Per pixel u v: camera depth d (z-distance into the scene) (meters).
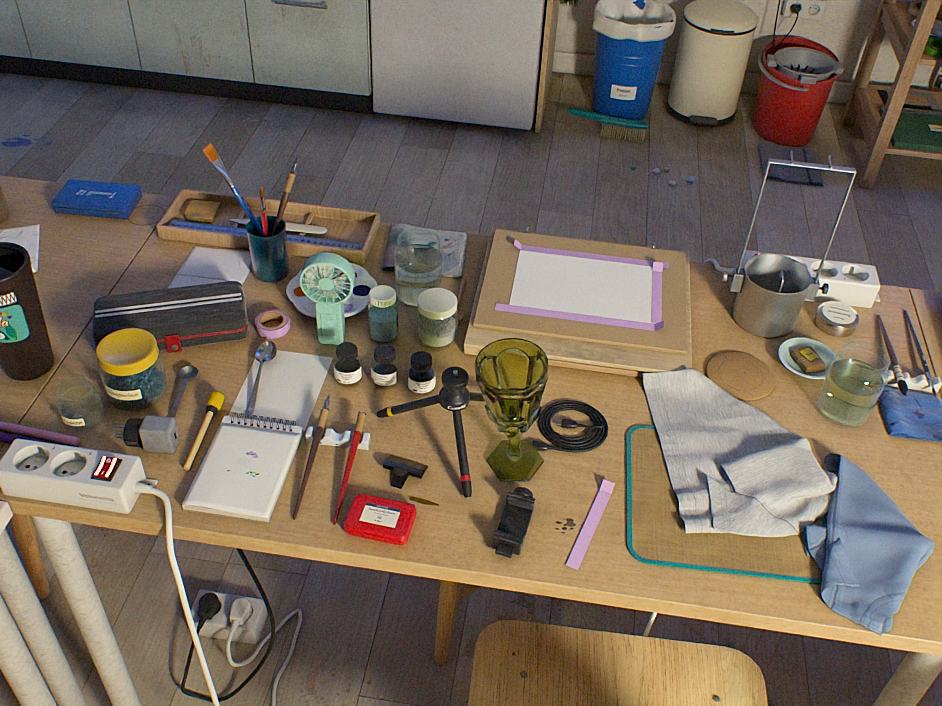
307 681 1.765
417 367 1.252
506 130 3.300
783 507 1.160
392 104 3.234
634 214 2.952
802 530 1.136
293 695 1.743
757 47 3.479
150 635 1.820
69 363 1.299
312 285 1.279
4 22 3.244
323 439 1.203
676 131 3.348
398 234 1.533
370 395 1.280
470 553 1.098
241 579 1.921
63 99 3.328
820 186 3.121
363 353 1.340
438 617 1.732
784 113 3.215
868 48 3.237
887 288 1.505
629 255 1.483
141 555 1.952
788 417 1.283
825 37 3.418
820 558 1.106
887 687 1.200
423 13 3.007
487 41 3.036
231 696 1.721
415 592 1.916
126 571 1.922
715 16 3.160
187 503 1.119
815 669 1.828
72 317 1.369
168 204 1.589
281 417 1.242
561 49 3.596
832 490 1.160
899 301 1.482
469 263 1.505
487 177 3.071
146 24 3.171
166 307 1.331
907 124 3.105
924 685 1.148
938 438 1.257
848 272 1.484
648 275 1.446
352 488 1.161
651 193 3.044
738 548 1.116
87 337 1.340
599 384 1.315
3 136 3.130
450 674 1.788
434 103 3.208
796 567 1.100
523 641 1.342
